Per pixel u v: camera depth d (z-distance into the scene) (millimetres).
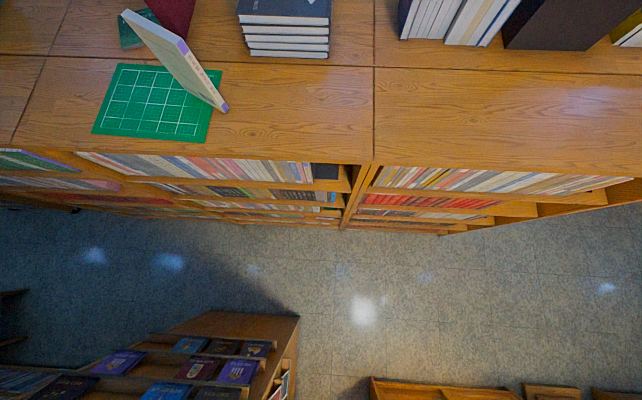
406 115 575
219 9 672
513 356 1848
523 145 549
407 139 559
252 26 546
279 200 1127
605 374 1806
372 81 601
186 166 749
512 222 1239
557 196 822
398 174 708
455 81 597
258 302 1982
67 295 2025
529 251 2045
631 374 1803
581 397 1734
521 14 565
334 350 1881
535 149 546
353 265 2043
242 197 1131
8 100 608
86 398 775
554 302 1939
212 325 1591
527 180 697
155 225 2164
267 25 539
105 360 975
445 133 561
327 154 553
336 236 2108
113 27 663
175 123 579
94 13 677
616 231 2074
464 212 1095
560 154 542
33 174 880
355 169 749
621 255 2022
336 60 620
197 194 1134
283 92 598
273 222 1957
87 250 2118
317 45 587
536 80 593
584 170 532
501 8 530
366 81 602
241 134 570
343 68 613
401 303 1959
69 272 2073
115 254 2105
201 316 1787
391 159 547
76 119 590
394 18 652
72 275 2066
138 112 589
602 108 570
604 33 562
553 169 534
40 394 745
